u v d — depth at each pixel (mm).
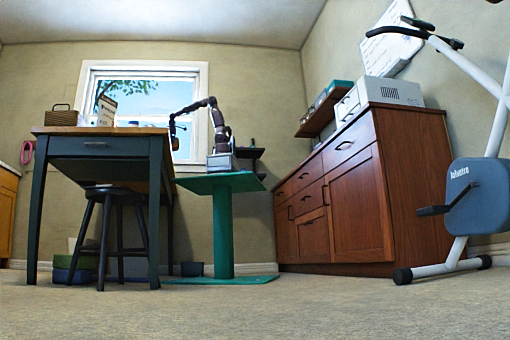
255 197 3070
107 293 1117
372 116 1372
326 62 2934
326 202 1863
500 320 375
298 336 472
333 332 477
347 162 1609
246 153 2991
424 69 1608
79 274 1425
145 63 3250
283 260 2670
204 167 3049
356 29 2342
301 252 2267
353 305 722
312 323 563
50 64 3071
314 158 2053
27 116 2875
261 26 3230
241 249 2909
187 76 3425
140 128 1490
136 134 1505
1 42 2989
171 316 683
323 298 900
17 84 2943
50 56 3096
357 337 430
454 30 1355
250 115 3301
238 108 3299
